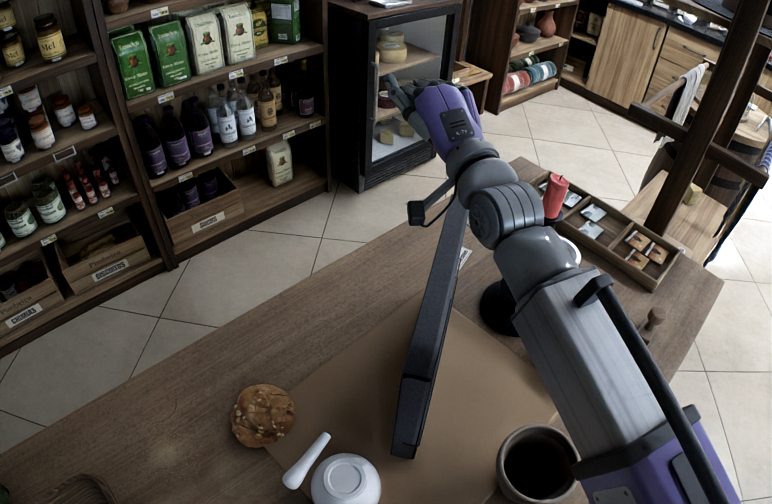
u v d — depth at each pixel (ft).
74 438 2.019
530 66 11.533
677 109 4.403
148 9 4.472
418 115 1.842
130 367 5.434
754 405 5.328
